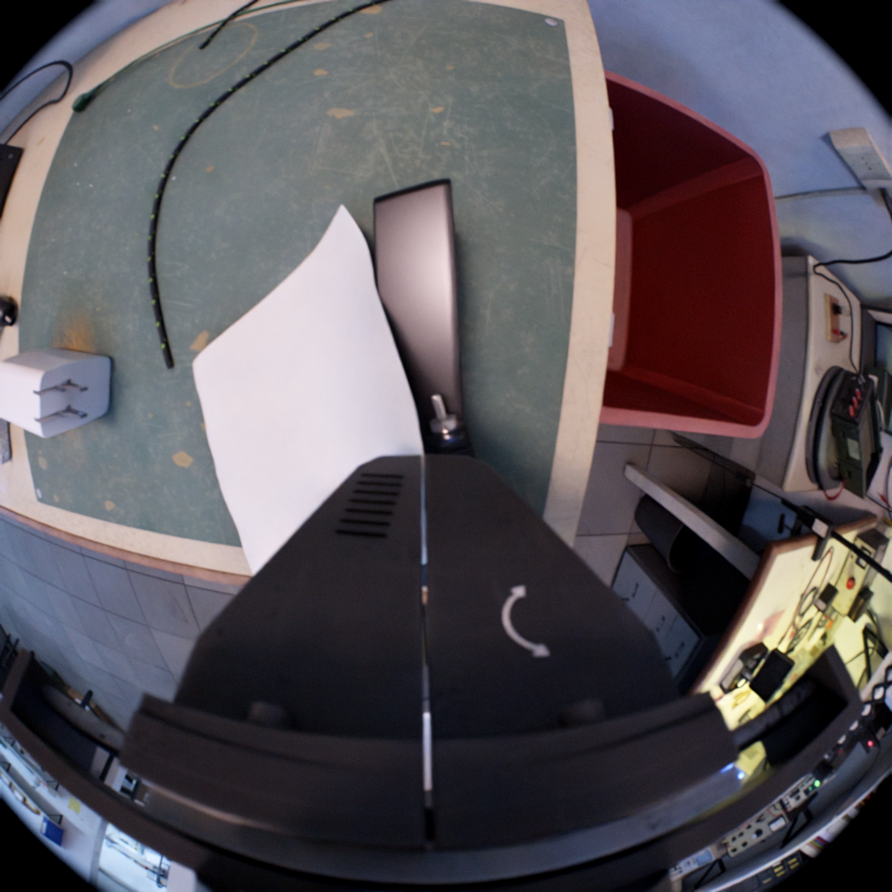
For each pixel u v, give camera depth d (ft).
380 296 0.411
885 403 1.466
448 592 0.189
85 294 0.517
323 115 0.477
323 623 0.167
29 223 0.414
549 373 0.638
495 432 0.661
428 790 0.888
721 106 0.744
